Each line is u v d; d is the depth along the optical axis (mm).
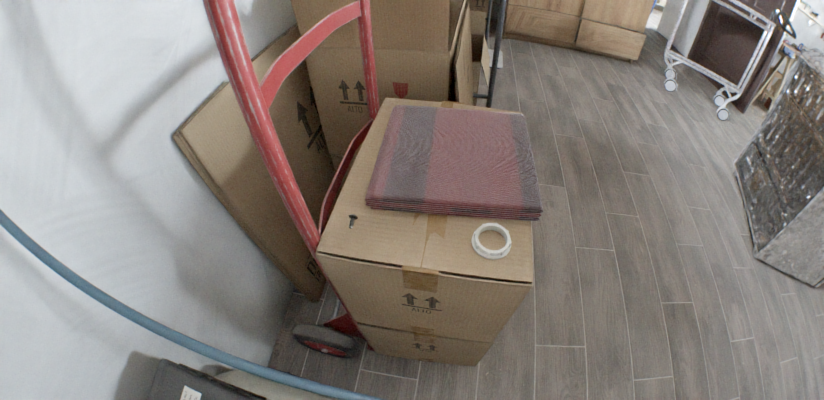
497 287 404
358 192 488
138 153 370
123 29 286
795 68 873
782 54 1660
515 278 396
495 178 475
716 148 1603
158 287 423
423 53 639
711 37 2195
